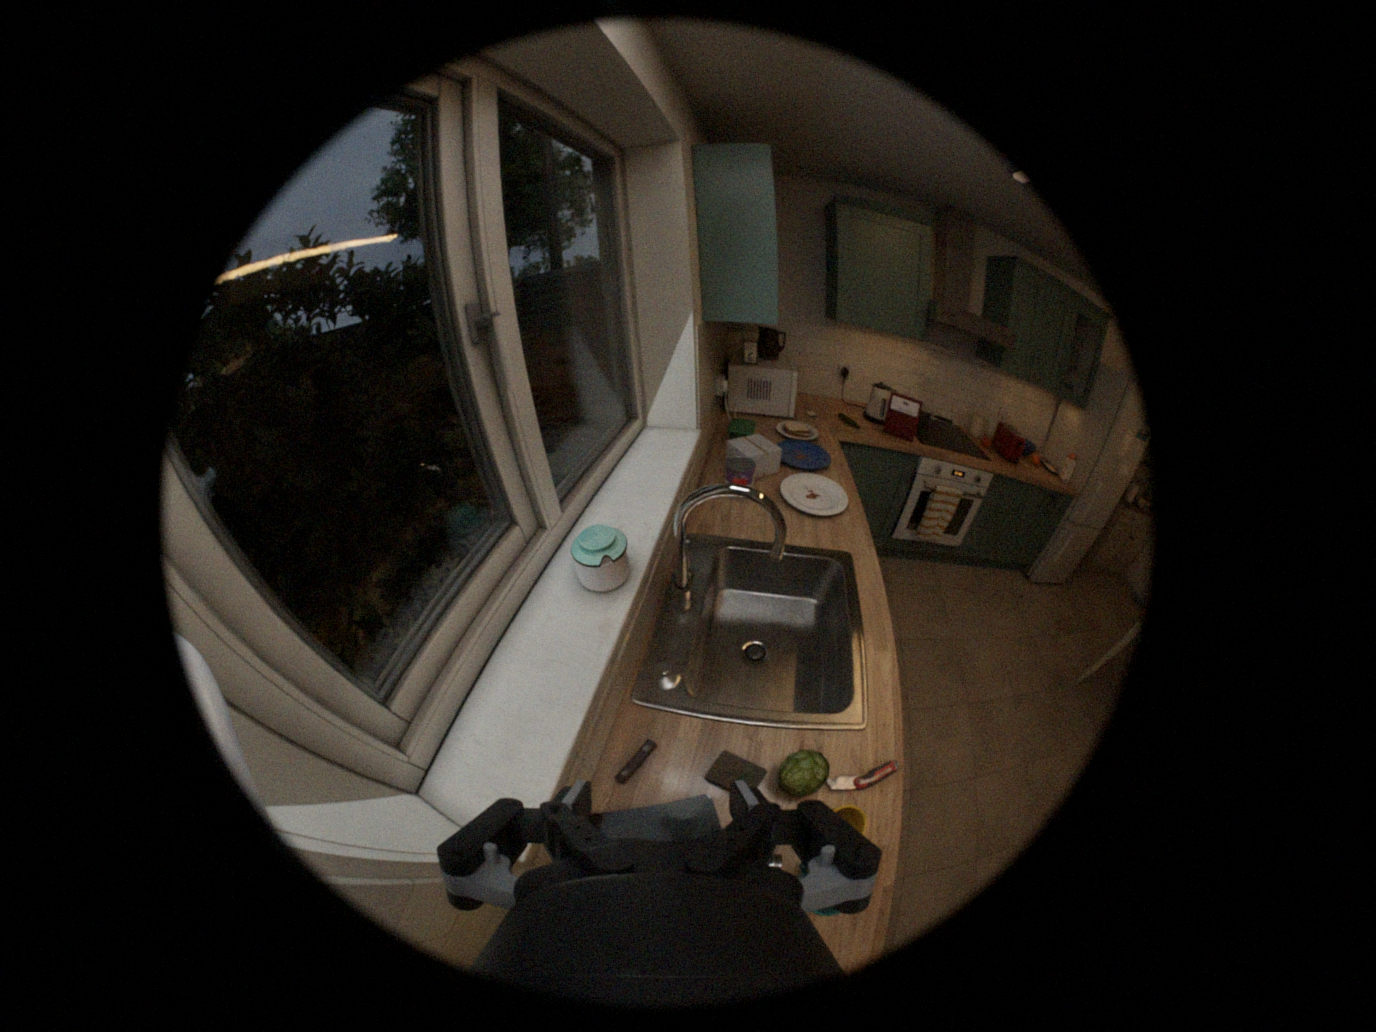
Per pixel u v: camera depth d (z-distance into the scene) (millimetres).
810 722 532
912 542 1788
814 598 970
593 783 473
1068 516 1101
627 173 610
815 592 958
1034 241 539
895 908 387
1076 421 954
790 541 949
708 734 547
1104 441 700
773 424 1603
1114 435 602
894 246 1007
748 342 1504
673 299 863
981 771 729
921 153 444
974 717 977
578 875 54
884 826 314
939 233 949
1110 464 695
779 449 1182
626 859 58
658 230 727
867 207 919
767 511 556
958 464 1353
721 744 527
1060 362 821
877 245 1045
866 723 498
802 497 1106
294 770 95
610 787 467
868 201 883
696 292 902
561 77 196
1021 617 1316
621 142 508
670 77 326
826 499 1089
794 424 1527
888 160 606
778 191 1205
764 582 992
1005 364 1071
